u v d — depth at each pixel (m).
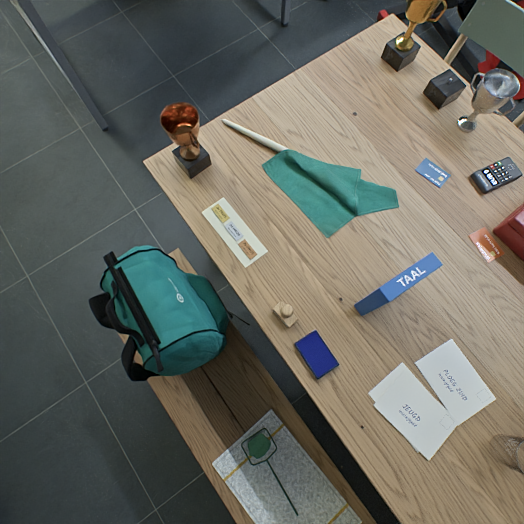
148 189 1.786
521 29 1.060
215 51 2.029
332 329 0.843
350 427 0.783
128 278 0.746
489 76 0.884
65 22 2.096
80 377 1.535
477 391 0.801
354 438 0.777
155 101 1.935
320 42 2.044
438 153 0.975
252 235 0.909
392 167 0.964
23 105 1.932
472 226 0.914
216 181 0.954
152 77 1.980
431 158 0.971
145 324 0.716
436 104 1.010
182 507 1.396
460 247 0.899
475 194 0.940
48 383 1.529
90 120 1.903
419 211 0.927
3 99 1.944
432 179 0.950
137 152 1.846
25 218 1.745
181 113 0.836
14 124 1.898
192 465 1.437
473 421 0.785
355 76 1.049
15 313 1.614
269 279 0.878
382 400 0.794
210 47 2.037
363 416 0.789
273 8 2.118
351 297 0.864
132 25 2.086
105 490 1.414
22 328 1.595
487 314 0.851
